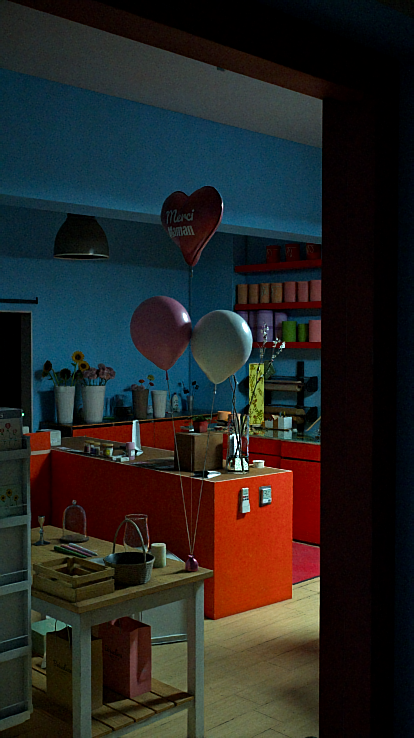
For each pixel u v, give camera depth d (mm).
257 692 4408
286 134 7856
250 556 5722
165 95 6591
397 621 1147
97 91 6484
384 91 1098
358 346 1113
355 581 1126
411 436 1124
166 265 10700
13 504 3234
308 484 7529
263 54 934
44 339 9463
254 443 8004
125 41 5387
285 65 961
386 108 1102
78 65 5864
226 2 892
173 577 3746
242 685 4497
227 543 5585
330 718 1182
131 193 6755
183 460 5995
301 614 5649
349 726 1139
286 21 960
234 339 3691
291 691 4421
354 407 1120
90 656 3424
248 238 10569
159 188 6959
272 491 5838
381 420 1114
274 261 10010
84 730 3413
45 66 5886
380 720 1131
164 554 3915
